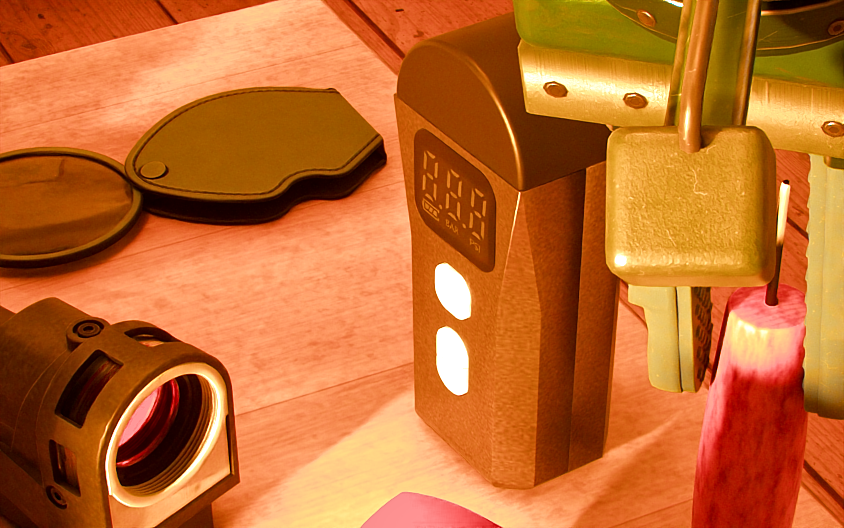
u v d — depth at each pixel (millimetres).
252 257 676
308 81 760
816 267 453
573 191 524
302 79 761
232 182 691
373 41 2217
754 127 325
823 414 495
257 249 680
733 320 494
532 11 397
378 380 628
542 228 525
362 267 672
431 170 547
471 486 591
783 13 365
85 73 765
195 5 2279
